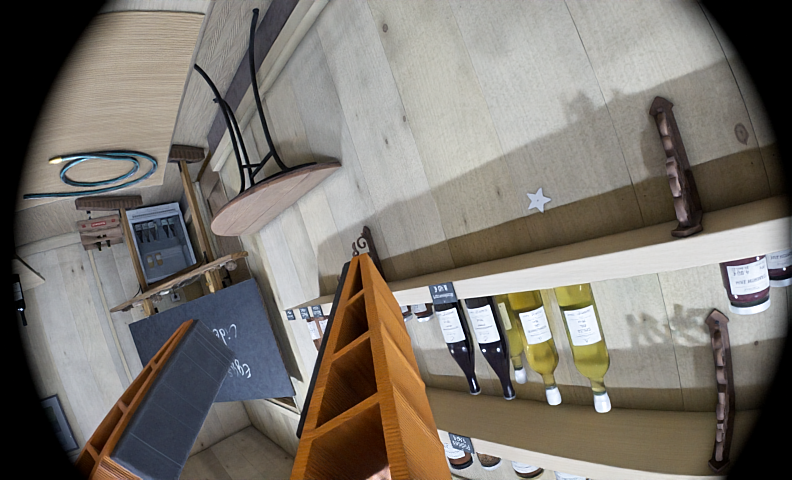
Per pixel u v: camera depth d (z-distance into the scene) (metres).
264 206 1.618
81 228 2.999
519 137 0.845
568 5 0.678
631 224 0.713
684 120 0.592
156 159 0.907
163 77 0.596
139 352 3.018
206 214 3.263
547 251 0.812
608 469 0.648
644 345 0.748
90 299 3.214
